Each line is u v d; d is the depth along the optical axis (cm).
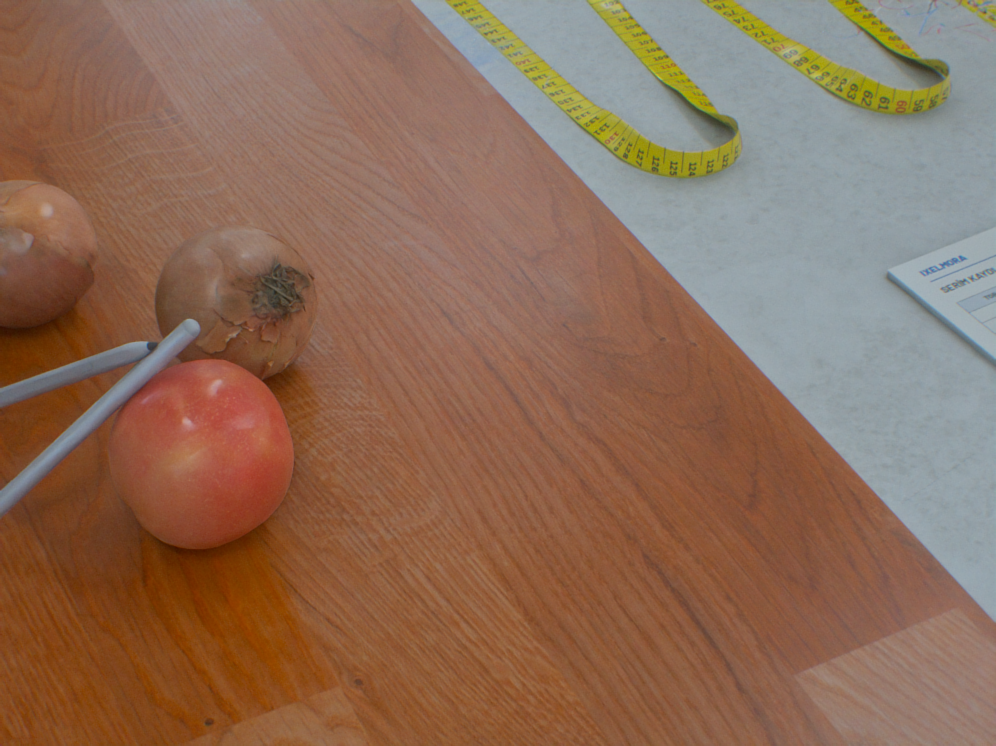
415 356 88.2
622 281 92.3
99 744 71.1
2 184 87.7
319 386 86.7
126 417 75.8
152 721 71.9
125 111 104.7
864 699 72.3
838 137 102.0
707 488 81.3
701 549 78.5
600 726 71.5
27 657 74.4
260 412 75.6
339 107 104.7
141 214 97.2
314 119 103.8
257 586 77.2
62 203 87.1
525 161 100.3
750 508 80.3
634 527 79.5
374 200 97.8
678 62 108.1
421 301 91.3
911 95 102.7
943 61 104.7
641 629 75.2
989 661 73.6
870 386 86.4
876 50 109.0
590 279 92.5
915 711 71.8
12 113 104.8
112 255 94.5
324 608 76.3
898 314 90.3
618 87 106.1
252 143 102.0
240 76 107.3
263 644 74.8
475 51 109.2
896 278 91.9
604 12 112.5
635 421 84.6
